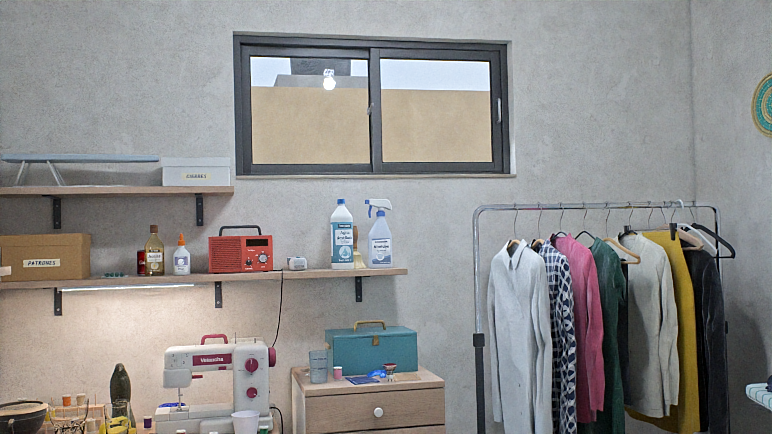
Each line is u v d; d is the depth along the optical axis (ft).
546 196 10.014
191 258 9.013
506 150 10.106
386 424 7.981
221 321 9.065
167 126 9.001
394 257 9.546
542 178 10.010
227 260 8.663
